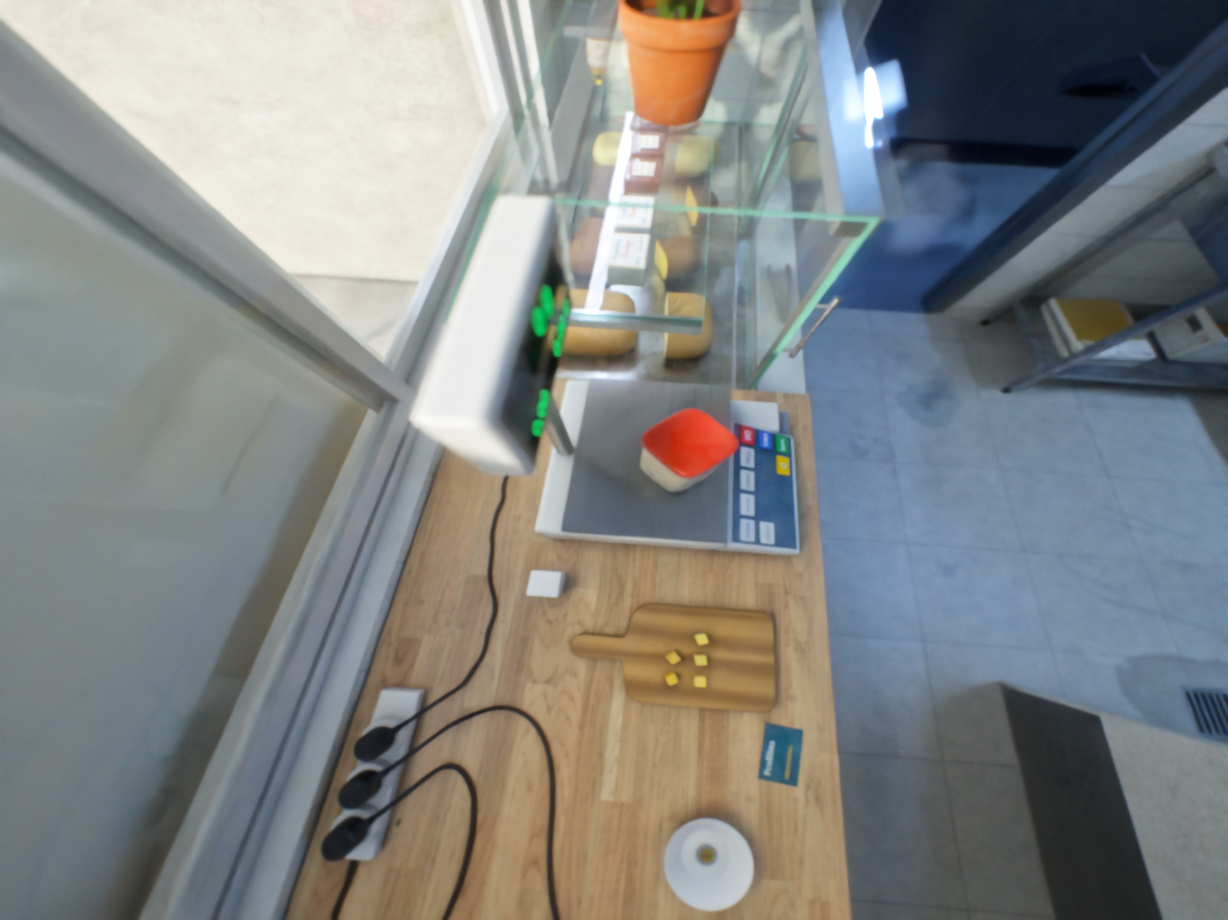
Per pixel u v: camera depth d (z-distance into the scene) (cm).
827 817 52.1
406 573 63.9
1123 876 98.0
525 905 48.3
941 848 118.3
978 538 156.4
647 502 56.2
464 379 23.4
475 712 55.8
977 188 245.5
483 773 53.5
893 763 126.6
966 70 209.5
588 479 57.5
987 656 139.4
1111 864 100.5
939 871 116.2
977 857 117.5
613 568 64.6
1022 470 168.5
